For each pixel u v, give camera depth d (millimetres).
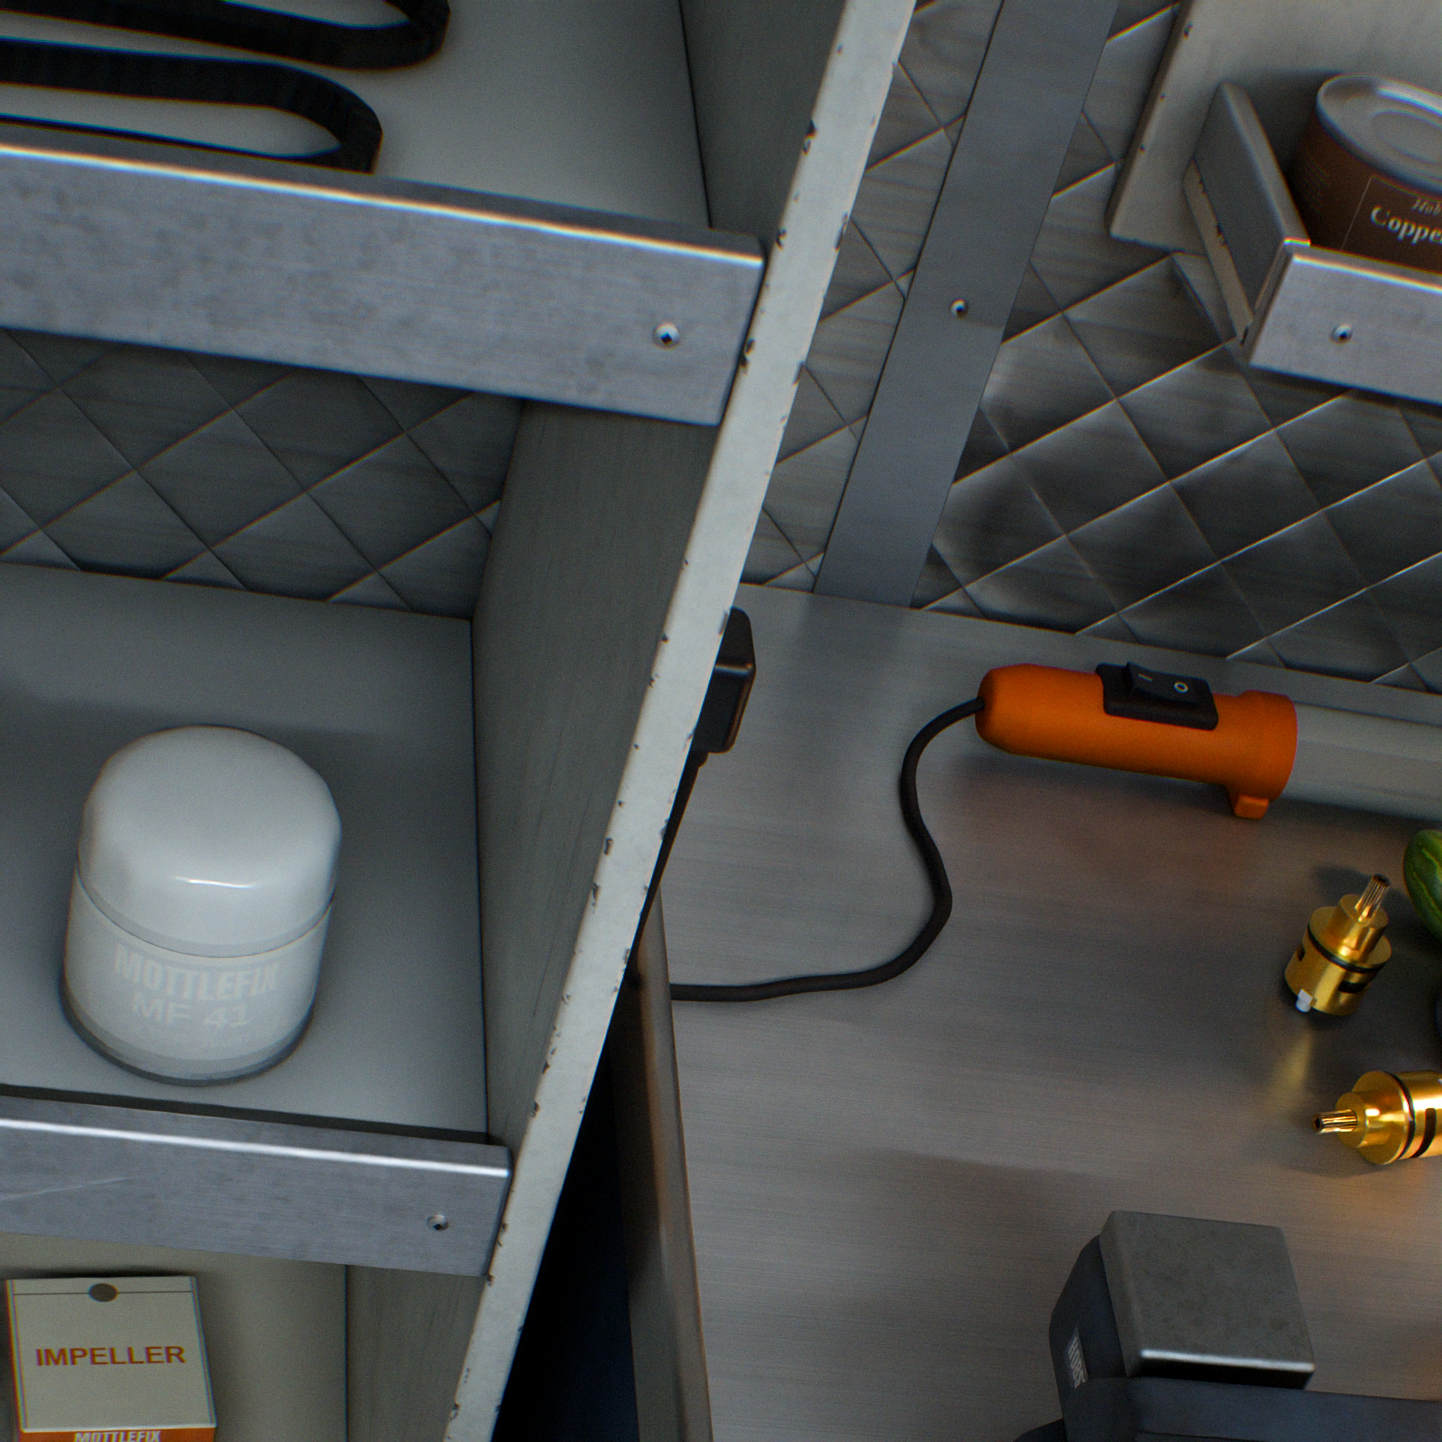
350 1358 1505
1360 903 1226
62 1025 1115
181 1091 1110
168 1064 1103
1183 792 1322
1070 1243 1125
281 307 810
